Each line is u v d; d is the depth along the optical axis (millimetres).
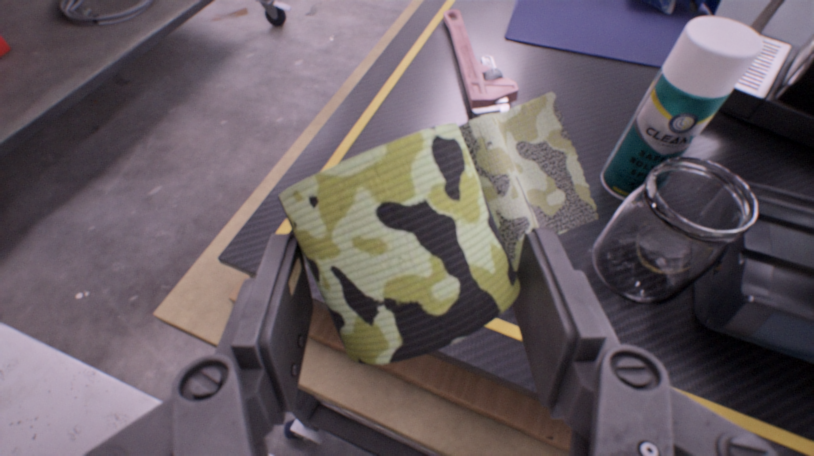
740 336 355
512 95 567
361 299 104
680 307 415
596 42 673
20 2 1946
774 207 394
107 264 1599
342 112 573
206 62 2333
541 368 107
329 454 1245
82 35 1798
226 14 2619
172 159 1913
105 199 1777
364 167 97
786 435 348
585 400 89
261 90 2201
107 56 1715
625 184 474
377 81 612
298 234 112
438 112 575
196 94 2176
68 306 1499
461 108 581
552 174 157
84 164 1888
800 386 373
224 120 2066
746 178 514
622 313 411
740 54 339
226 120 2066
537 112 155
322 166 516
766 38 613
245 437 74
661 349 391
